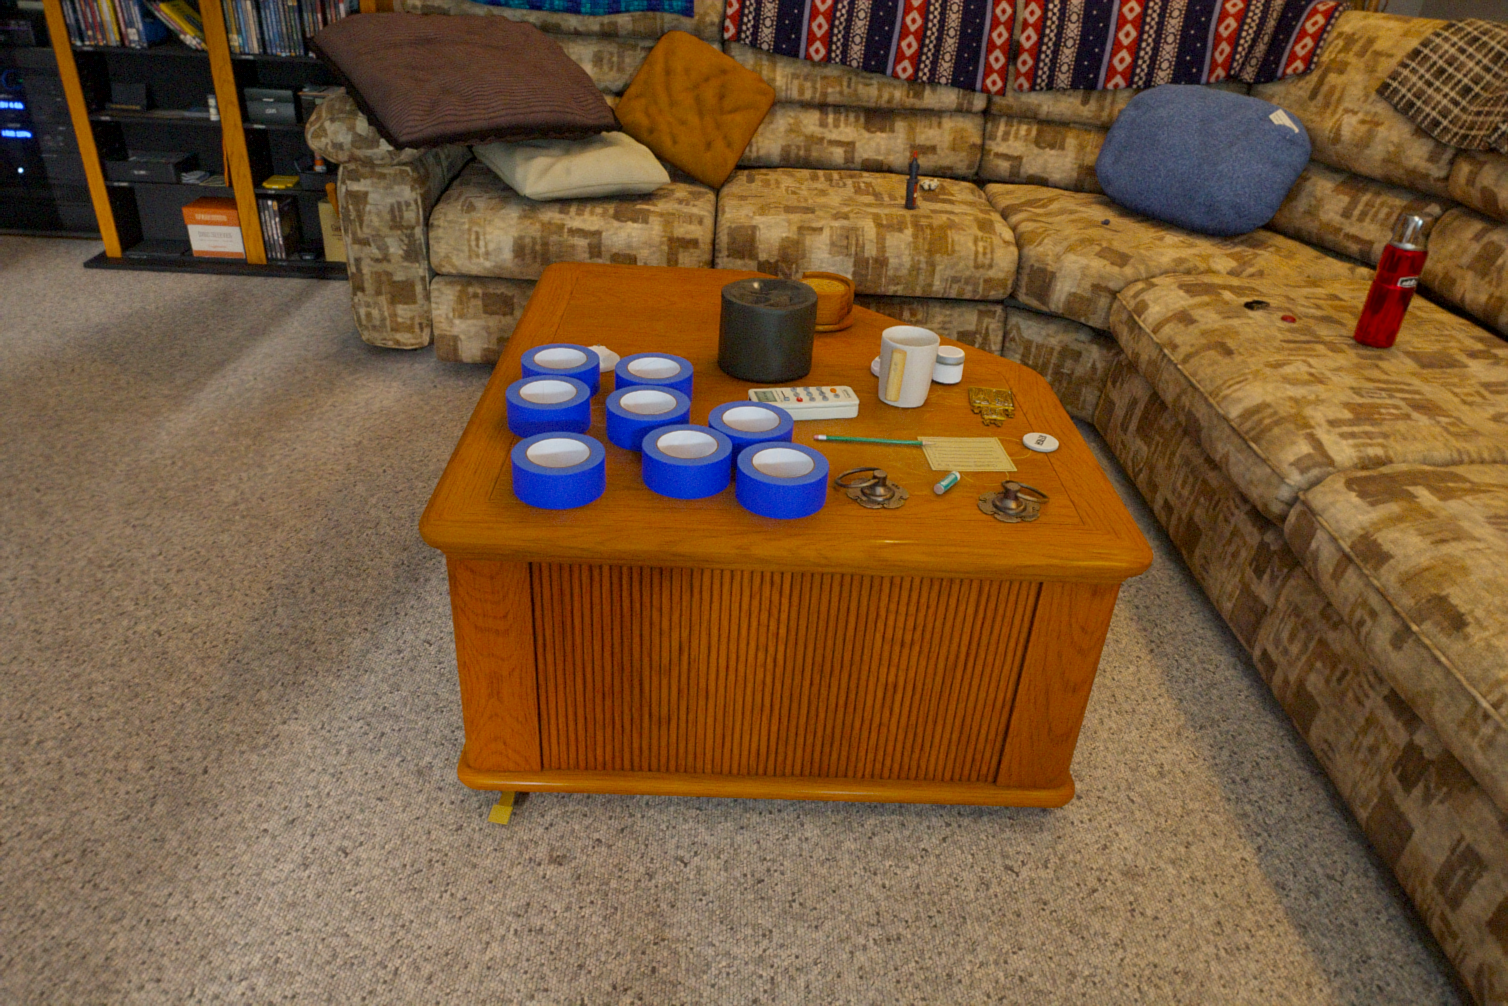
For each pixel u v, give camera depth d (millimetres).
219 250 3351
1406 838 1399
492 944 1305
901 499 1358
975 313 2707
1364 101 2459
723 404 1468
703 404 1579
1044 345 2658
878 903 1389
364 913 1334
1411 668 1335
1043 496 1374
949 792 1480
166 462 2286
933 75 2925
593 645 1367
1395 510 1510
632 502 1321
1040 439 1522
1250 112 2566
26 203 3550
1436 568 1374
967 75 2936
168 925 1304
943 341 1856
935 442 1509
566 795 1522
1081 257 2506
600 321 1850
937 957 1323
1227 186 2541
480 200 2588
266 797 1489
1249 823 1546
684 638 1361
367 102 2381
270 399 2578
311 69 3240
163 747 1561
